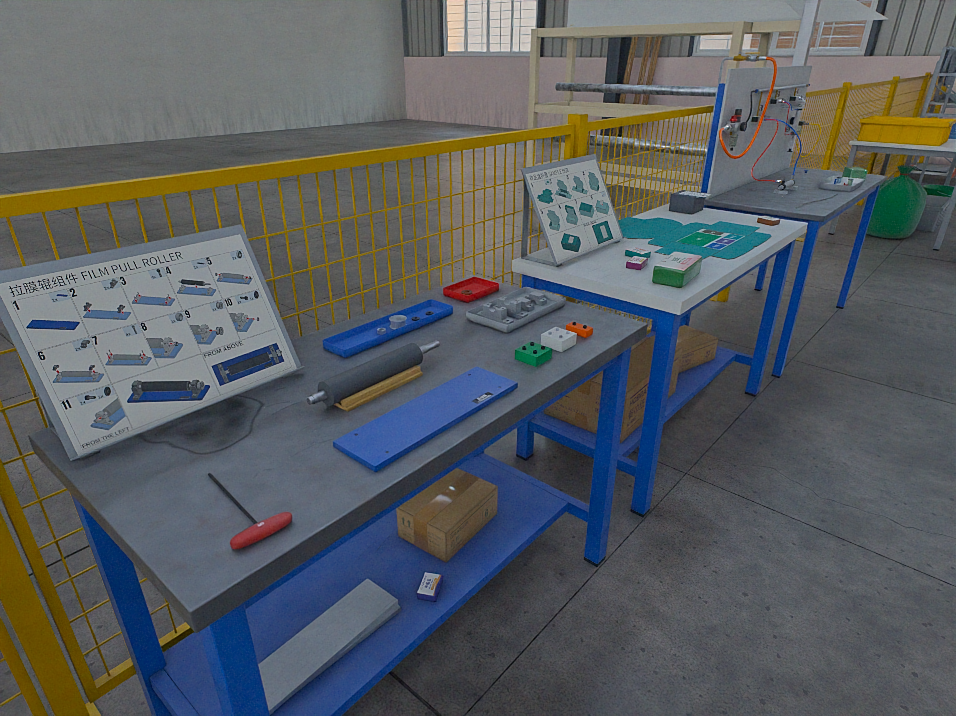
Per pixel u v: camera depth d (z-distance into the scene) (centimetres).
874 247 507.1
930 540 200.0
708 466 235.2
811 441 250.9
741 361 282.9
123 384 107.7
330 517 89.9
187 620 76.9
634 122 241.8
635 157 964.2
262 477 98.4
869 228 534.5
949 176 627.5
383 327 152.4
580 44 1207.5
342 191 714.6
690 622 170.3
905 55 896.5
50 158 923.2
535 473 230.8
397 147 156.0
